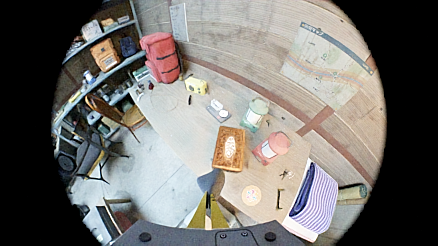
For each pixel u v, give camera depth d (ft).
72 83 1.880
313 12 0.533
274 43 1.166
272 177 1.442
